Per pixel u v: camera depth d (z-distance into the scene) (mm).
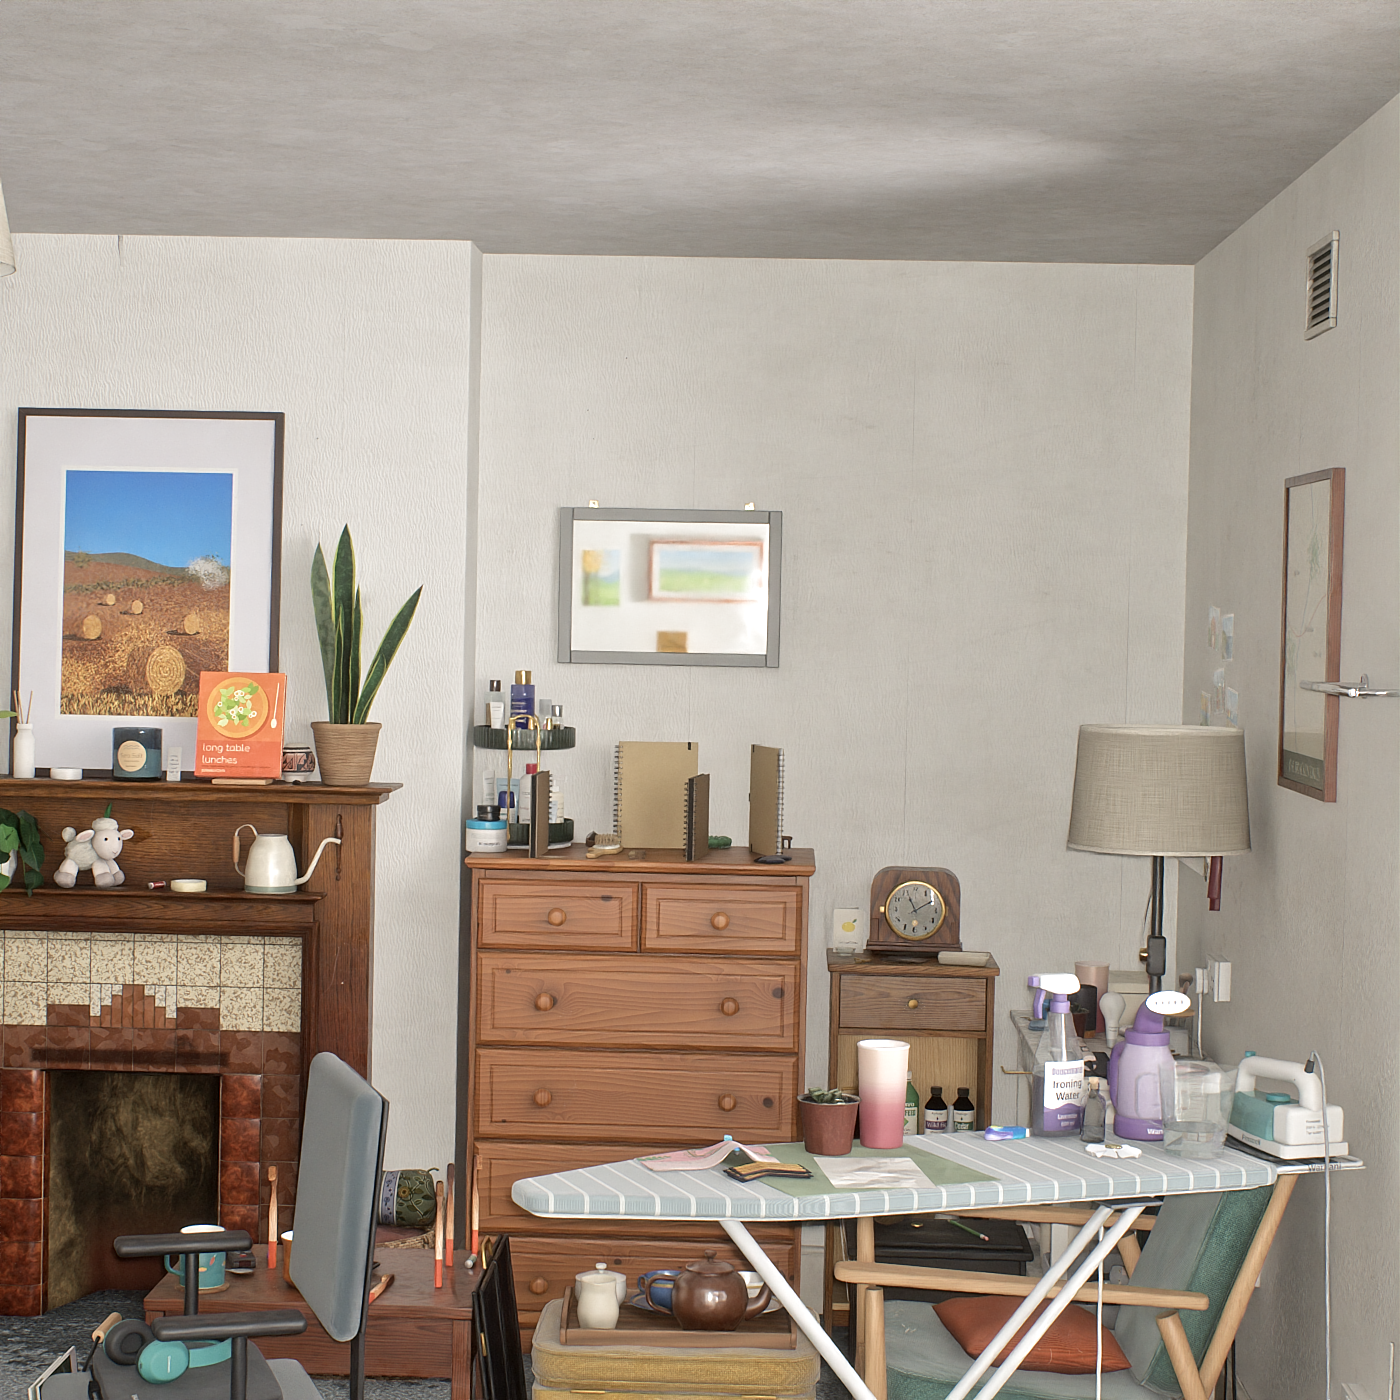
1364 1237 4436
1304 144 4861
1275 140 4826
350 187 5609
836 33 3996
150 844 6472
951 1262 5415
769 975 6221
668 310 6635
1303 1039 4991
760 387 6633
